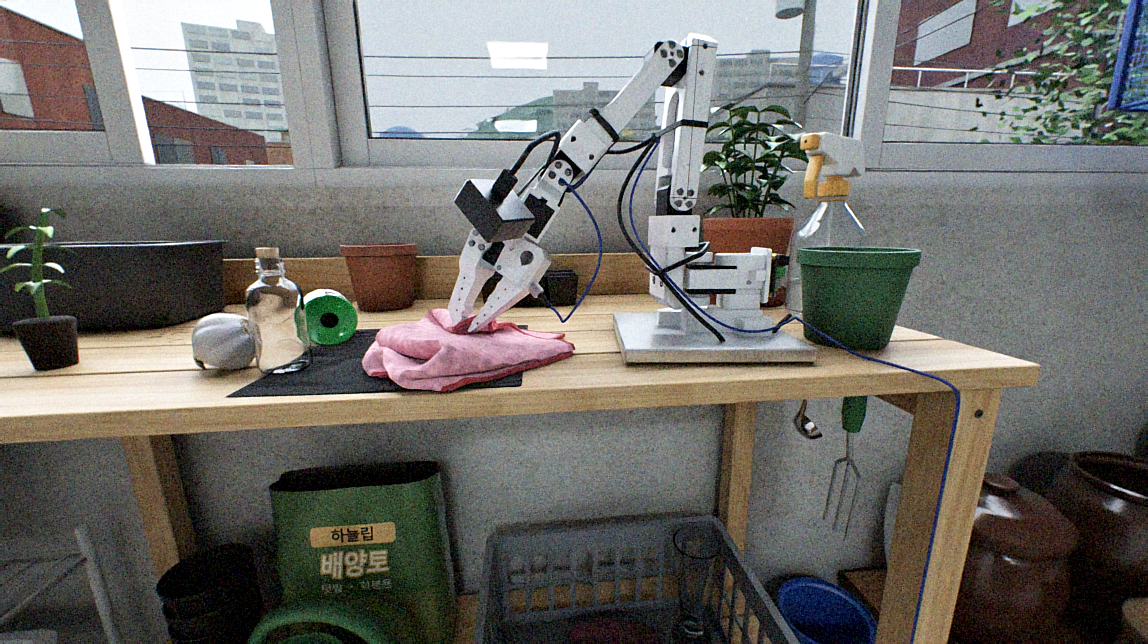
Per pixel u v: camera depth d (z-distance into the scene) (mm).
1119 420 1012
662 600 837
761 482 936
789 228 628
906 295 877
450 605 764
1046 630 741
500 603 790
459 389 330
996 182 862
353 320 457
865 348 420
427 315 450
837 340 427
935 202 840
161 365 392
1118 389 992
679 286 419
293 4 664
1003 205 858
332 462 816
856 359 394
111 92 667
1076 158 877
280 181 716
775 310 619
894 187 840
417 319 579
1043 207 869
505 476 864
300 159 712
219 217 704
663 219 405
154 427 301
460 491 860
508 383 339
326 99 703
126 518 795
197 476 793
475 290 409
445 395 320
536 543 781
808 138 498
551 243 773
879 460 959
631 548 935
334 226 726
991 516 746
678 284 418
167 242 635
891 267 389
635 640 729
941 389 369
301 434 798
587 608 821
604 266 757
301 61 682
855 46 816
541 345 408
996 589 735
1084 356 961
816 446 932
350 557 690
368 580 696
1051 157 870
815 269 426
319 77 689
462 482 856
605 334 490
